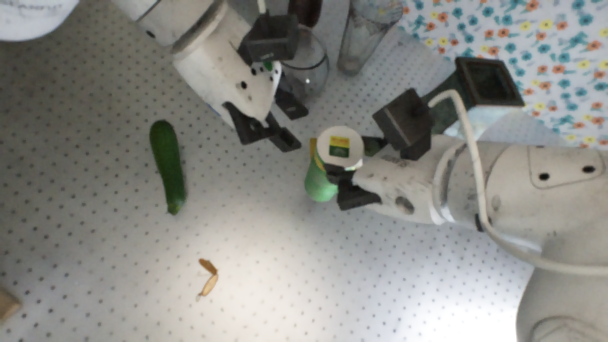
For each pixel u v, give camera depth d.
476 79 0.513
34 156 0.547
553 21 0.696
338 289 0.577
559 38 0.714
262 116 0.310
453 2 0.784
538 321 0.166
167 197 0.540
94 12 0.694
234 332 0.510
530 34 0.741
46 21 0.187
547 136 0.879
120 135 0.597
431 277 0.629
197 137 0.632
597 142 0.847
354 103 0.764
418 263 0.634
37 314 0.461
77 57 0.641
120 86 0.638
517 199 0.187
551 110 0.852
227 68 0.274
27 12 0.171
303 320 0.542
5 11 0.167
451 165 0.241
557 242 0.170
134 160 0.584
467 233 0.690
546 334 0.159
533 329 0.167
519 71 0.821
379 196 0.291
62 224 0.515
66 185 0.540
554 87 0.802
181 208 0.569
